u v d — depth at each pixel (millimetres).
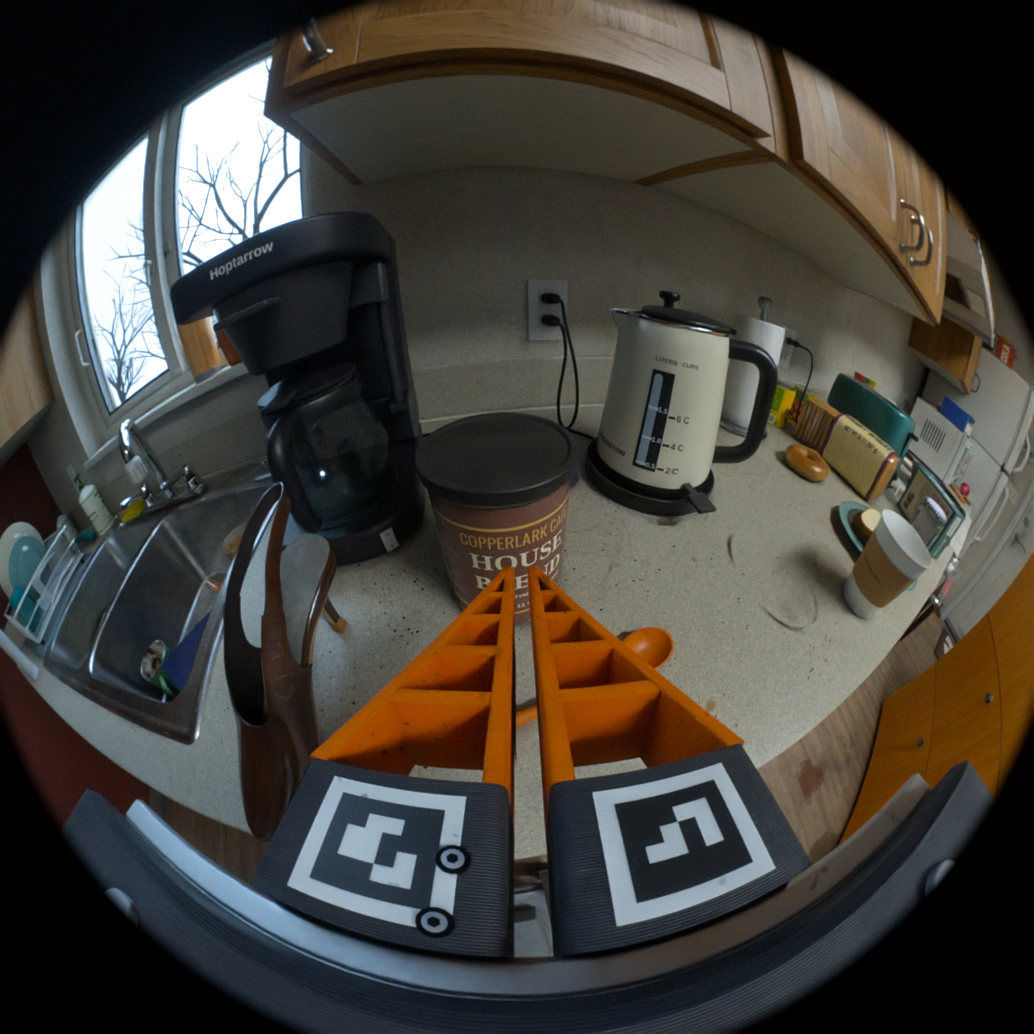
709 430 303
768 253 379
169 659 271
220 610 258
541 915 376
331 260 164
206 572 510
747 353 258
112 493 401
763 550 312
